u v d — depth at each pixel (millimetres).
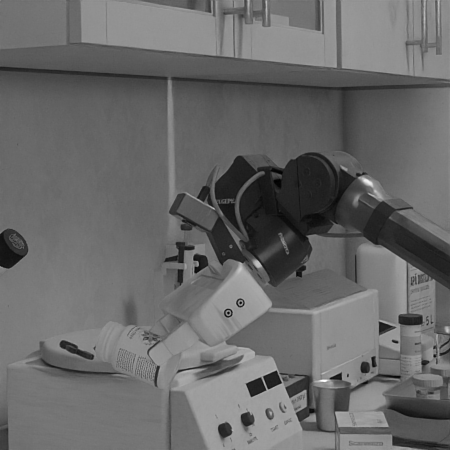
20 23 1434
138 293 2166
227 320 1097
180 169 2298
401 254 1106
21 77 1861
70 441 1592
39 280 1904
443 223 2907
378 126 2982
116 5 1458
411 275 2682
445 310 2913
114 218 2095
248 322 1102
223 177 1220
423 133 2924
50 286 1930
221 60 1761
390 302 2675
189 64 1852
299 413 2047
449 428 1928
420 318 2312
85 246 2017
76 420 1586
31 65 1799
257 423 1606
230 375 1602
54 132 1938
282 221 1189
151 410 1526
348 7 2122
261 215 1200
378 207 1116
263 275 1187
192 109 2339
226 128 2465
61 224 1956
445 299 2912
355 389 2301
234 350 1634
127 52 1549
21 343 1863
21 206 1862
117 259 2104
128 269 2136
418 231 1095
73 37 1398
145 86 2185
